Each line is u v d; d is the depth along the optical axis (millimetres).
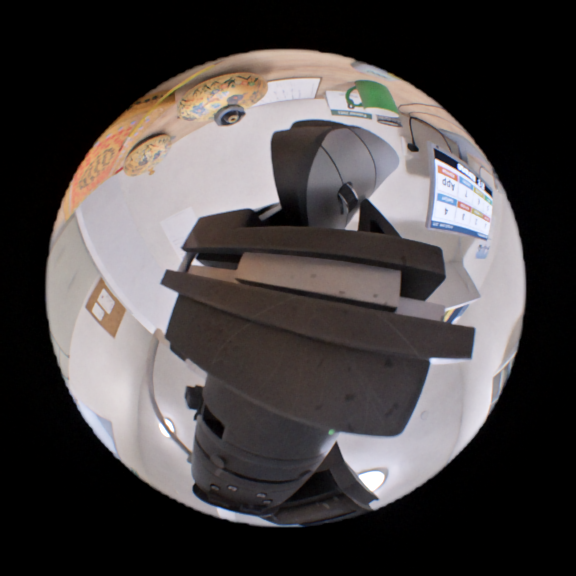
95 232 308
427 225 386
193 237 59
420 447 534
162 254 743
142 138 129
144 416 1167
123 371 1299
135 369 1563
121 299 573
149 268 724
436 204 315
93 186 74
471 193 197
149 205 525
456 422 436
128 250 560
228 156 428
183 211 575
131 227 559
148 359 68
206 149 393
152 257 746
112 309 1369
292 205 53
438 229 376
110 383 930
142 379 1627
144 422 1087
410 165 367
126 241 538
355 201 54
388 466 547
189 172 453
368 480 465
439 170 224
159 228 625
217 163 443
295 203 51
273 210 68
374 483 391
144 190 461
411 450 573
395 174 418
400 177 421
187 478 533
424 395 989
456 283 551
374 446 823
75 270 622
